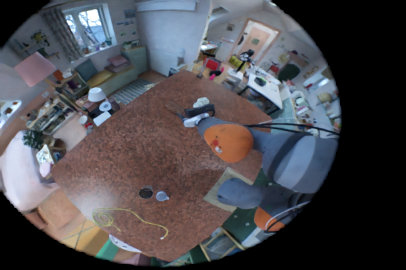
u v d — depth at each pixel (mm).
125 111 776
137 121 732
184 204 437
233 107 823
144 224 351
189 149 631
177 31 1145
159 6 779
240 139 197
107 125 710
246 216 431
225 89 949
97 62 1568
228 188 420
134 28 1403
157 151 623
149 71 2450
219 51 2612
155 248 222
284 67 1473
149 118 747
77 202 386
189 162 586
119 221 350
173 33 1217
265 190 232
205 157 601
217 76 1248
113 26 1113
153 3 748
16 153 585
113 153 605
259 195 238
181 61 1690
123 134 677
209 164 575
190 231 312
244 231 277
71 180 471
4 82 281
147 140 660
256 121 749
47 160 845
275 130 1089
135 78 2185
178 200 454
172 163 584
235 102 857
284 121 969
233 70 1830
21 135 819
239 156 192
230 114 781
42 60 394
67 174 490
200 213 392
